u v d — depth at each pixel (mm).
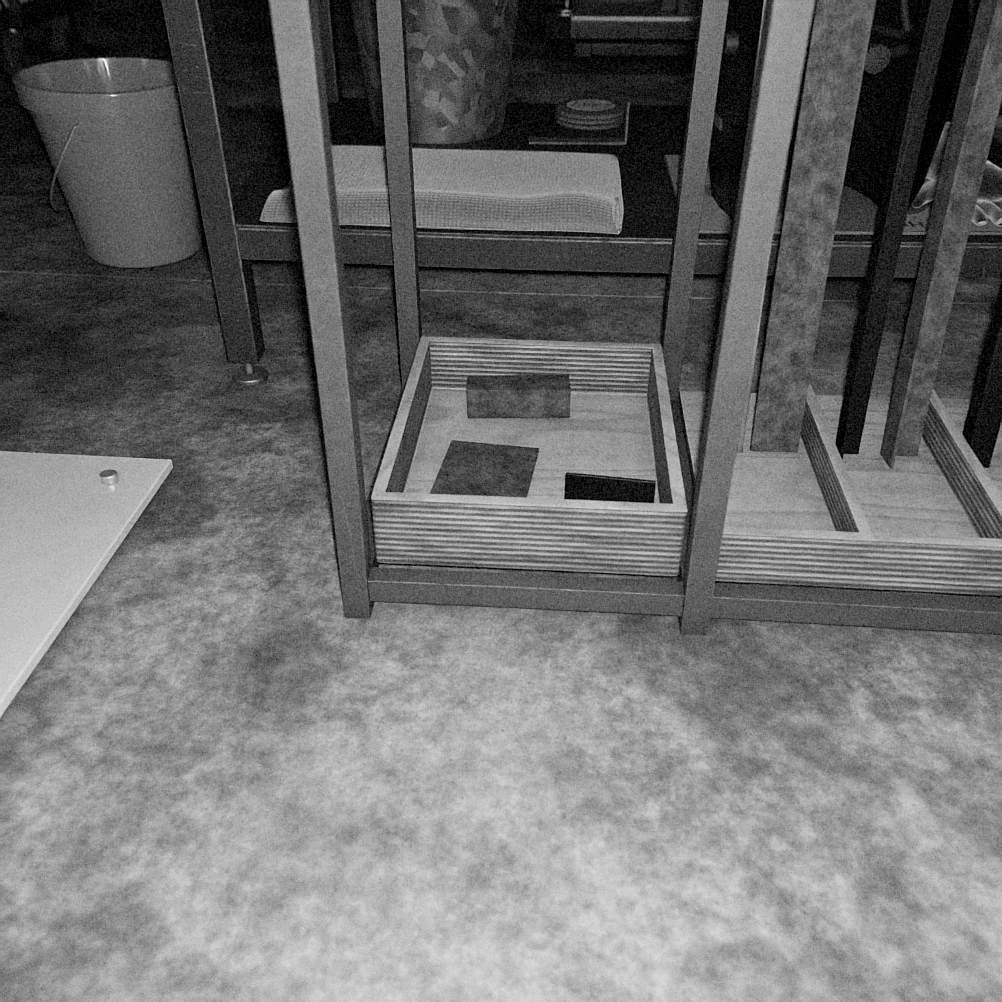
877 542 873
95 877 708
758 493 1008
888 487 1019
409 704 840
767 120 658
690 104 1015
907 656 895
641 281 1626
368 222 1186
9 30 2614
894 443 1029
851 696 853
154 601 950
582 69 2980
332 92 1700
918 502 997
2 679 846
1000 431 1113
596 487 969
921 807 760
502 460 1051
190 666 878
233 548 1019
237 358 1296
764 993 641
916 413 1047
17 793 768
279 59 657
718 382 767
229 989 641
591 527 887
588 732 815
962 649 904
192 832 737
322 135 683
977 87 878
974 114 919
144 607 943
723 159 1199
